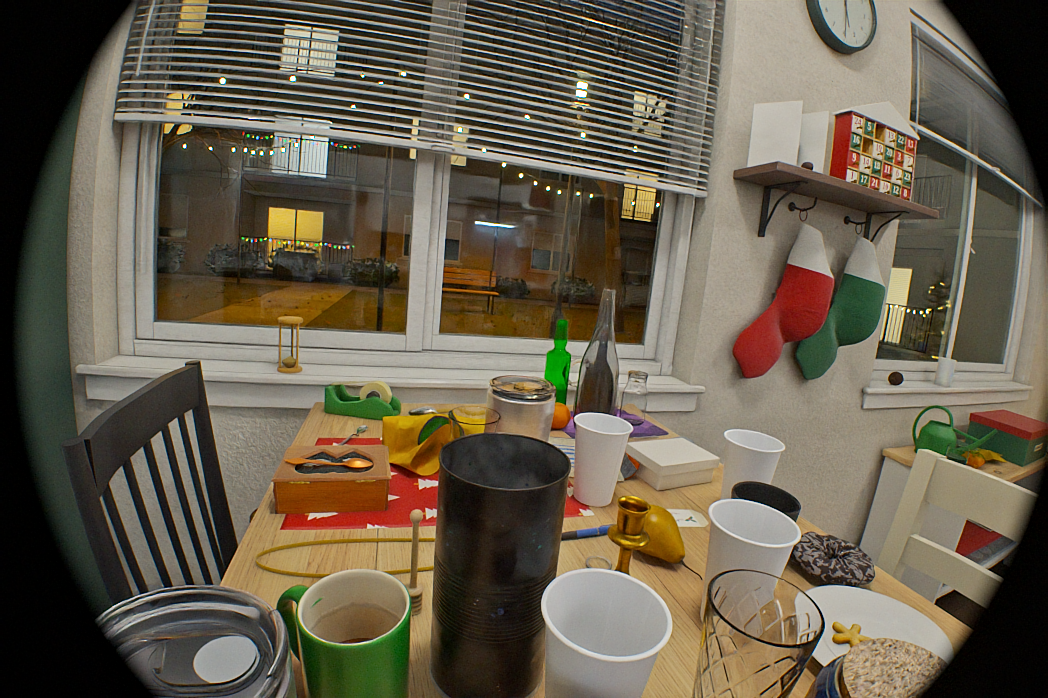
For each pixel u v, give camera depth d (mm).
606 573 341
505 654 320
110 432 479
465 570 311
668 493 740
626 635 333
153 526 970
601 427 728
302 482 561
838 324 1411
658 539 538
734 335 1336
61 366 814
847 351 1489
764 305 1349
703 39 1250
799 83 1253
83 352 867
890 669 261
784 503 584
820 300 1274
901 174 1271
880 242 1453
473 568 308
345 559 494
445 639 329
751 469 645
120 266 945
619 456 665
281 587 433
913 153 1274
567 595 334
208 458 764
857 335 1388
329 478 572
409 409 1015
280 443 1028
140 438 559
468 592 312
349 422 900
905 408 1647
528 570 313
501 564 306
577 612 340
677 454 788
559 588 327
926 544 624
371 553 512
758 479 646
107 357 927
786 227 1323
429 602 446
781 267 1343
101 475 442
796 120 1110
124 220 931
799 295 1294
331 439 809
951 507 607
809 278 1272
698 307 1301
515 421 637
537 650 340
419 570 491
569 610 337
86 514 400
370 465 623
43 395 745
